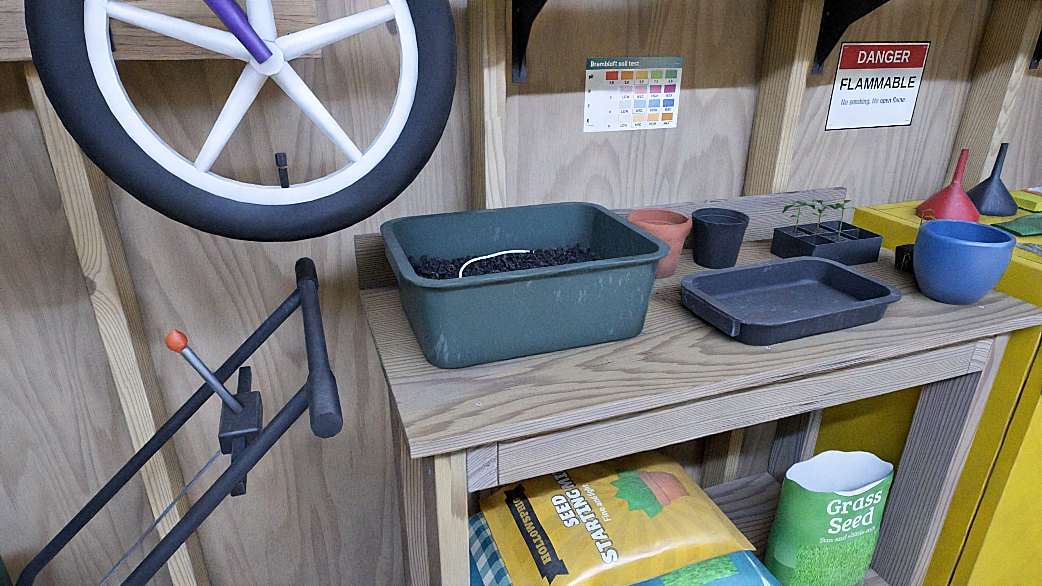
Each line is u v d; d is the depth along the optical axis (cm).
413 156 71.7
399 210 111.9
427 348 80.1
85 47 58.0
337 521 132.4
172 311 105.1
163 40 80.0
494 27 97.1
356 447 127.2
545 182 119.5
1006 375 111.2
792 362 83.1
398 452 108.7
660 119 122.7
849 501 111.7
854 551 116.6
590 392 76.1
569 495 112.7
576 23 110.1
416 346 86.3
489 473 75.4
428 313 76.7
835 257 113.4
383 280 104.2
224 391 75.8
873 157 145.4
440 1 66.4
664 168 127.3
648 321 93.9
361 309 116.5
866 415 141.2
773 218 127.9
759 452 171.4
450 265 96.3
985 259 94.3
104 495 90.7
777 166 125.8
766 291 103.6
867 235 118.9
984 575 124.6
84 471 110.2
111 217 94.6
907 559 121.6
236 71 95.2
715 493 150.3
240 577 129.4
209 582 126.6
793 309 97.3
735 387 80.0
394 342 87.2
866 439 142.1
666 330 91.3
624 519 107.6
